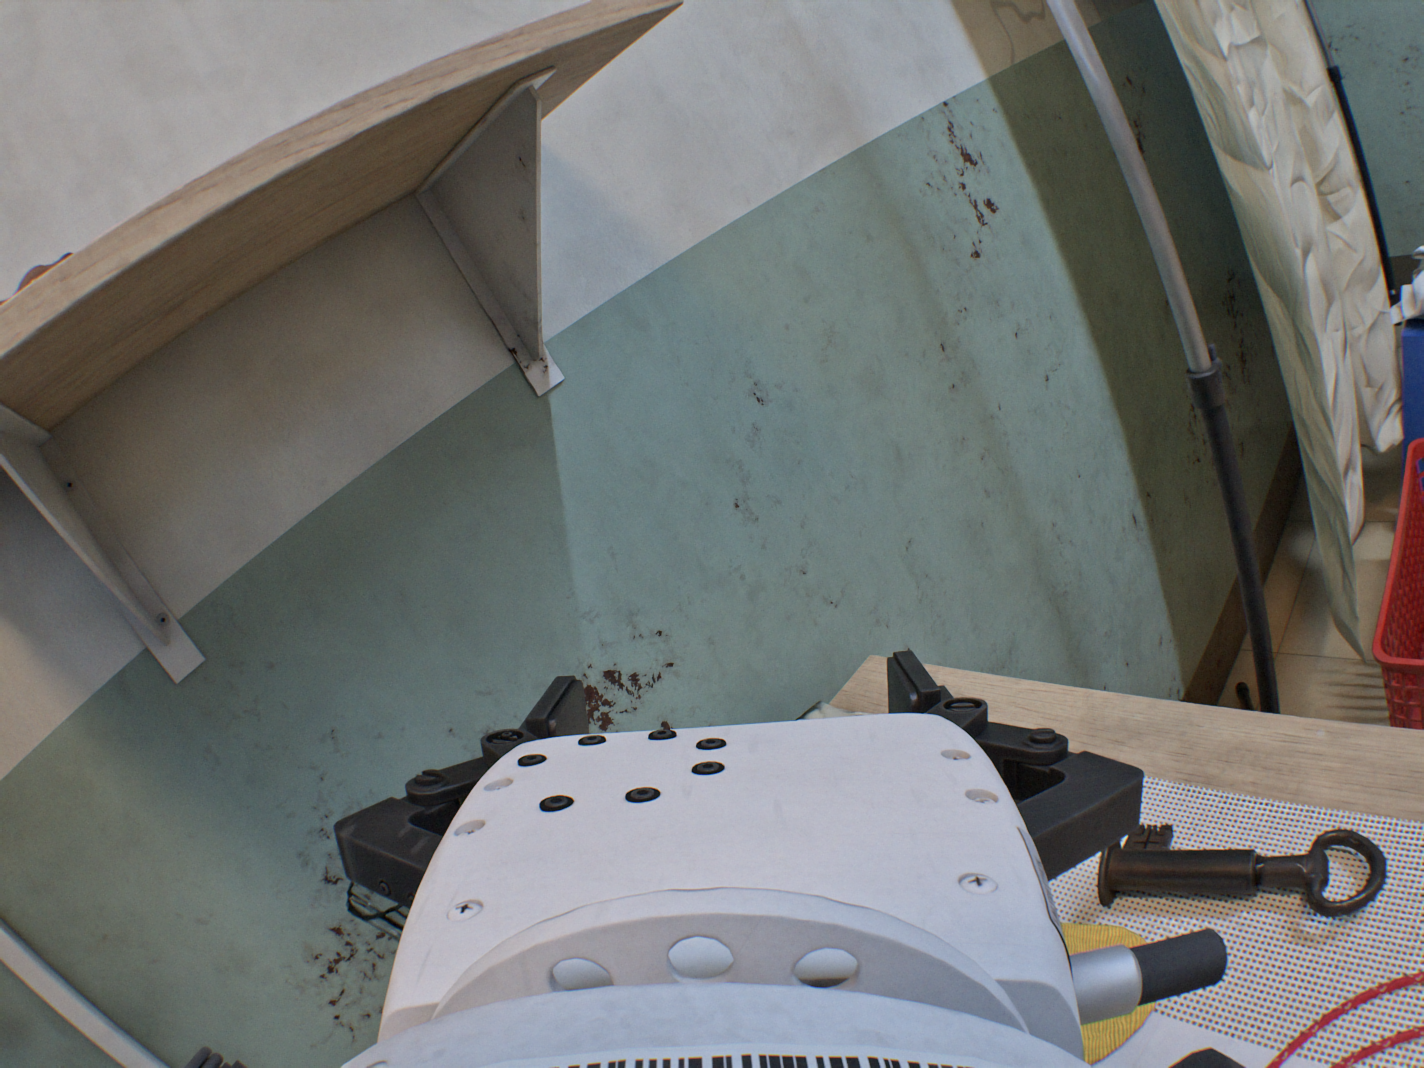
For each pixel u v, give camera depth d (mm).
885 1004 51
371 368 485
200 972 405
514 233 465
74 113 360
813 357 698
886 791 126
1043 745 170
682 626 622
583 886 103
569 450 567
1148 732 451
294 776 453
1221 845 357
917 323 779
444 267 511
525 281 490
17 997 328
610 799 131
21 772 351
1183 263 1196
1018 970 80
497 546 536
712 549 637
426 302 505
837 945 73
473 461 526
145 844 394
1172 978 95
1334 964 266
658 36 604
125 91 378
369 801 481
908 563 769
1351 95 1686
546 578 557
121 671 393
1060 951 87
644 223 600
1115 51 1100
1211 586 1246
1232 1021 277
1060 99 973
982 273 845
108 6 361
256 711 441
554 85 421
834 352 713
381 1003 475
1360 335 1157
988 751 178
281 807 447
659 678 610
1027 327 894
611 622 586
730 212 647
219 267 335
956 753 145
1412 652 1004
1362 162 1505
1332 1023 244
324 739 466
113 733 388
